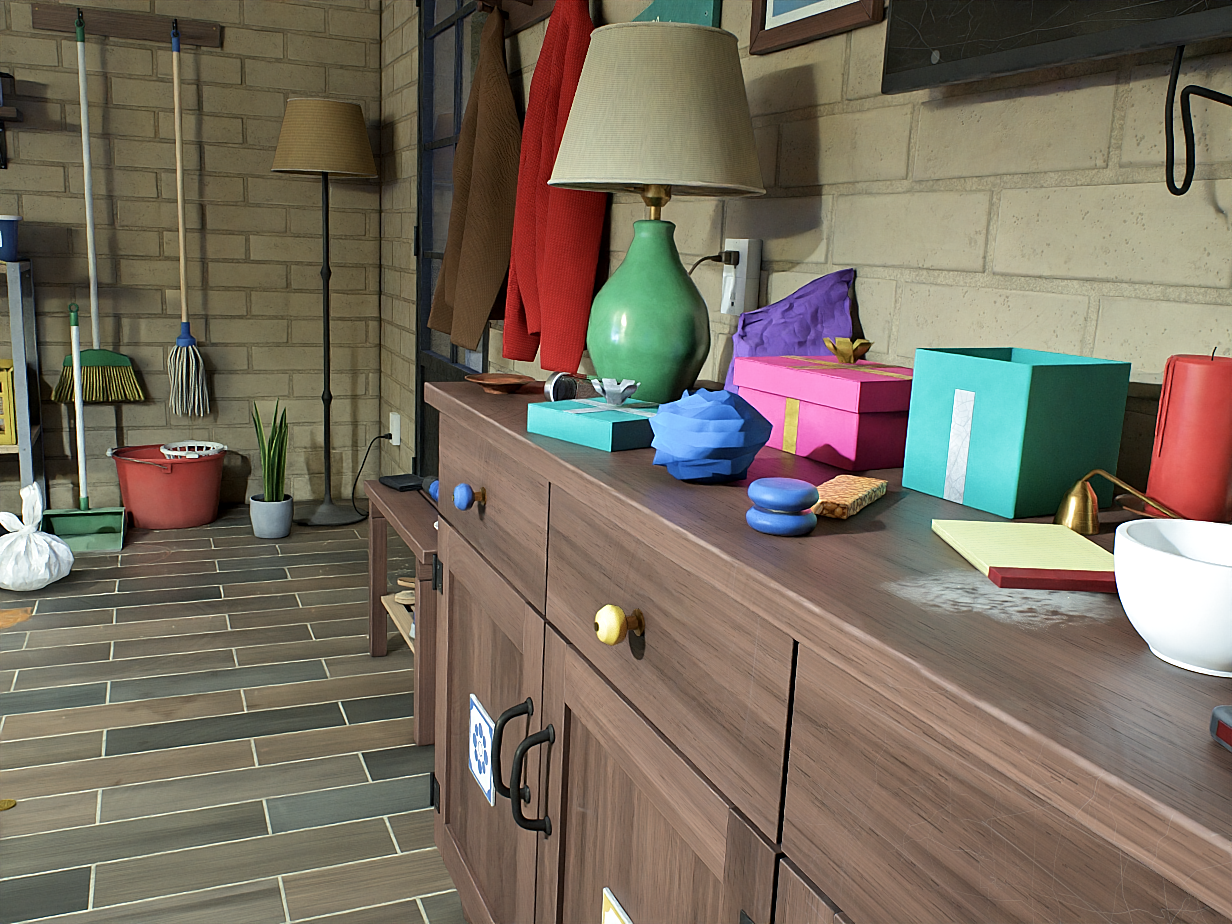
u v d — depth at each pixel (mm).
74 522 3685
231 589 3216
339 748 2258
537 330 2191
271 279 4081
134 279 3897
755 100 1598
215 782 2097
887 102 1319
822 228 1450
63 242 3786
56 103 3694
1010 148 1131
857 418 1050
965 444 931
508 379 1529
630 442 1123
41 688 2483
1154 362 978
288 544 3701
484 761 1423
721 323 1722
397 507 2476
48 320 3816
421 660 2243
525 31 2541
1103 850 479
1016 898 529
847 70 1391
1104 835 456
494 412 1324
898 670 580
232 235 3996
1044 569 720
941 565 751
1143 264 985
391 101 3935
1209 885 410
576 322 2091
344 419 4295
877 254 1342
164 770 2135
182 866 1818
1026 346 1121
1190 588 547
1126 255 1002
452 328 2622
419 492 2664
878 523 861
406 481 2662
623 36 1324
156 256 3911
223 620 2961
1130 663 581
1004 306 1148
